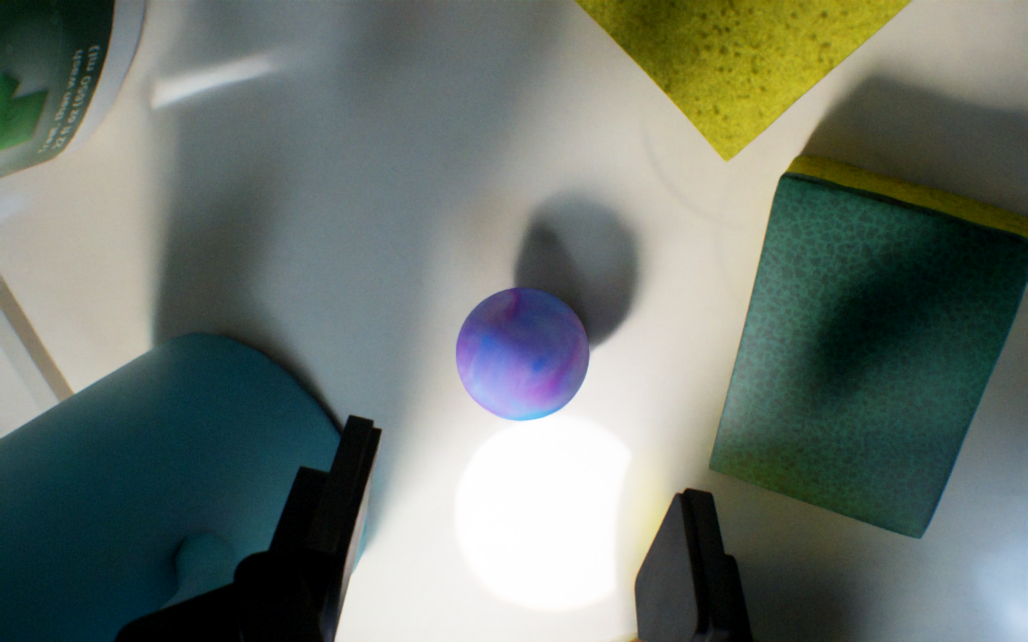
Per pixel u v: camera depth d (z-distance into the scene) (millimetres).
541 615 299
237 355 297
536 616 301
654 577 176
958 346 173
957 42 170
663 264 224
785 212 180
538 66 217
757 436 205
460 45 225
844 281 180
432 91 234
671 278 225
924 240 168
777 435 202
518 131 228
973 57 169
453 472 289
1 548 204
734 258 215
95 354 366
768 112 173
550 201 232
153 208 307
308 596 130
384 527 318
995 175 177
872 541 228
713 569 155
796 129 194
